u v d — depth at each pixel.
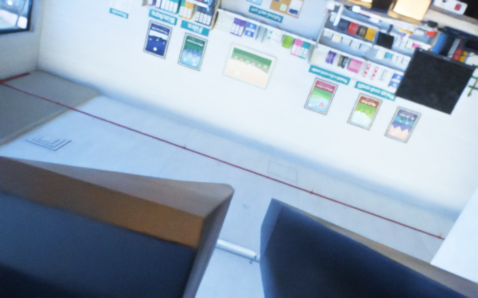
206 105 8.650
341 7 5.065
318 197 7.591
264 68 8.210
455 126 8.112
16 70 8.174
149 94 8.734
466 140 8.178
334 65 7.974
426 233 7.397
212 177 6.980
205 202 0.054
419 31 2.668
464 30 2.179
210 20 7.688
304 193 7.558
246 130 8.723
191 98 8.640
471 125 8.064
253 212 6.336
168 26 8.168
